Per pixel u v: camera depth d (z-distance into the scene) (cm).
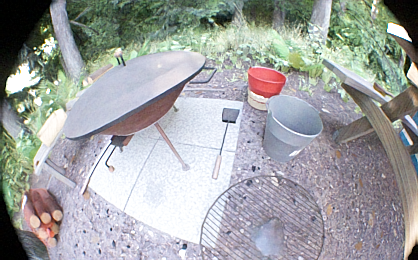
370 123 33.1
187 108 86.2
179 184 53.8
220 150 60.8
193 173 56.9
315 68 113.8
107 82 25.6
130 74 26.8
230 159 60.7
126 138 40.8
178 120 78.9
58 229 26.4
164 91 24.9
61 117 37.6
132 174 56.5
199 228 42.4
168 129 74.5
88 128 19.2
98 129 19.7
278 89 66.8
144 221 42.9
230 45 197.4
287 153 50.7
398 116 15.0
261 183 53.2
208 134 70.6
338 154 58.6
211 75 32.5
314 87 112.0
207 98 92.8
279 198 44.8
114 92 23.1
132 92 23.1
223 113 79.3
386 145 21.3
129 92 23.0
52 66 155.7
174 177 55.8
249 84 73.8
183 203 48.6
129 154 64.2
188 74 29.3
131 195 49.8
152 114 34.6
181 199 49.6
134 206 46.7
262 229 38.1
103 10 90.2
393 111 17.5
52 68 166.3
